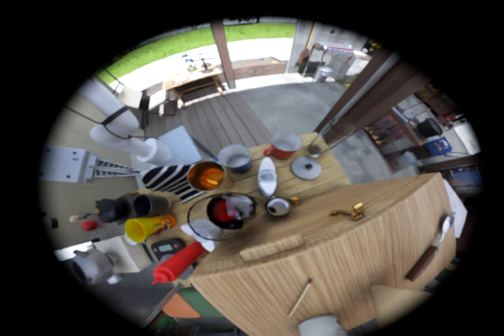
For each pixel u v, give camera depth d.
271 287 0.074
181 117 1.217
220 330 0.785
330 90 1.314
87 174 0.105
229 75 1.037
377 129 1.098
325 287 0.073
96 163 0.116
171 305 0.409
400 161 0.963
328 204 0.193
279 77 1.356
